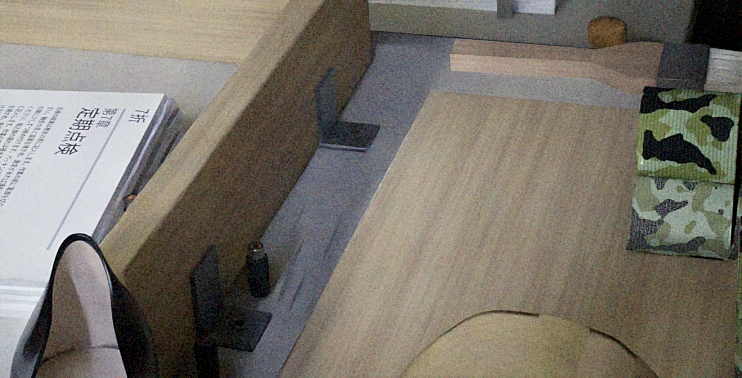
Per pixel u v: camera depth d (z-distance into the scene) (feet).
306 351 2.506
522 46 3.396
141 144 3.014
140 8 3.566
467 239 2.748
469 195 2.876
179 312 2.537
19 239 2.746
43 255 2.694
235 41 3.508
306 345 2.520
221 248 2.693
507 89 3.310
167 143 3.123
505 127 3.088
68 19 3.653
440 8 4.855
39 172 2.943
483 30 4.689
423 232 2.781
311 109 3.101
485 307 2.566
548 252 2.689
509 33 4.654
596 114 3.100
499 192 2.876
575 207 2.807
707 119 2.714
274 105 2.895
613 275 2.612
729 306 2.507
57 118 3.122
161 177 2.566
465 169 2.960
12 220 2.803
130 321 2.176
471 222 2.795
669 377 2.365
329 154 3.136
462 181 2.922
